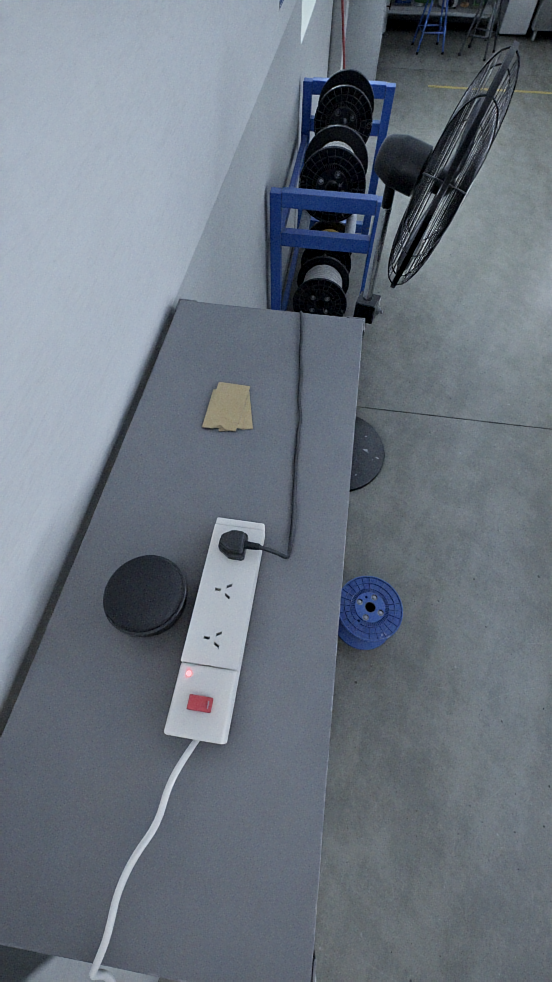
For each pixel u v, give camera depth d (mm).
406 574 1900
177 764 474
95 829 482
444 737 1593
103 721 534
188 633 542
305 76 2599
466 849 1437
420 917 1356
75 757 515
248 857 471
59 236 545
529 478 2150
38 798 496
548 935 1340
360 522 2024
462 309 2779
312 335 878
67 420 613
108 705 542
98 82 587
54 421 584
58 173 529
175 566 579
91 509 715
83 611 600
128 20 641
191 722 495
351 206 1819
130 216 717
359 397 2406
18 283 486
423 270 2977
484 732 1603
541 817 1481
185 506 682
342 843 1441
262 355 849
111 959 433
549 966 1308
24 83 460
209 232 1146
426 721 1618
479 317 2741
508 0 4971
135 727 530
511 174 3616
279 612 600
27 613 582
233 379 817
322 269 2369
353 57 4221
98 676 559
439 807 1491
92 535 656
